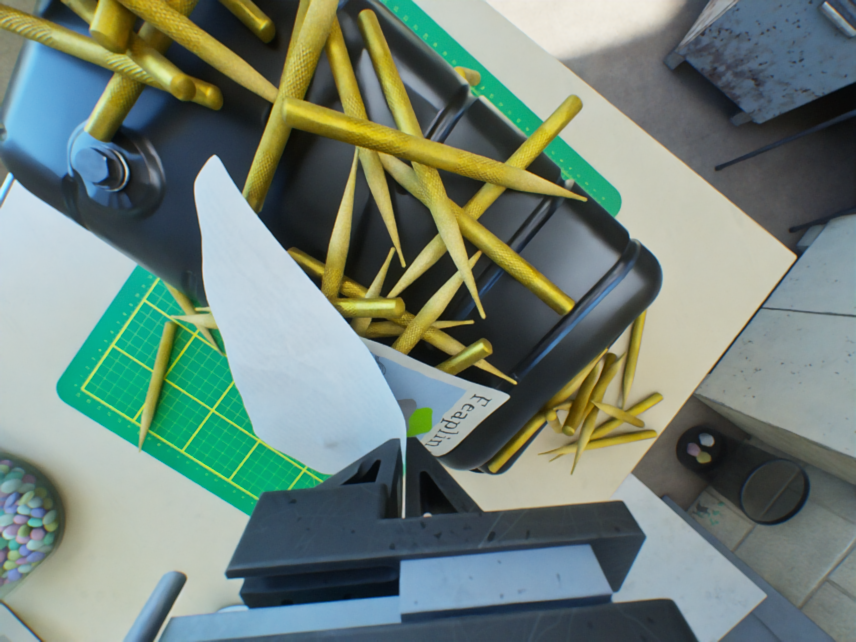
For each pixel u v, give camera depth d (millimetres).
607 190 259
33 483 261
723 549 1090
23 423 263
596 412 239
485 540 61
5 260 245
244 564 59
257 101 127
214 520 284
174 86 95
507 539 61
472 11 238
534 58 245
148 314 254
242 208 111
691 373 289
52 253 246
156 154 134
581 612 51
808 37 815
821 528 1023
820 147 1187
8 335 253
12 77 129
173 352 259
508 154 130
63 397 259
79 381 258
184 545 286
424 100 124
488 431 171
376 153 118
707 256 274
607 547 63
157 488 277
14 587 283
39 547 263
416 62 122
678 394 291
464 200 135
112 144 130
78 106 129
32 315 252
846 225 1092
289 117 88
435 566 60
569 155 254
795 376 976
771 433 1054
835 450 816
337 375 125
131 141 130
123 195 135
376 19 112
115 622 293
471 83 175
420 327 129
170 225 142
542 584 56
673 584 442
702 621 454
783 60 884
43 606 287
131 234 144
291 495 72
